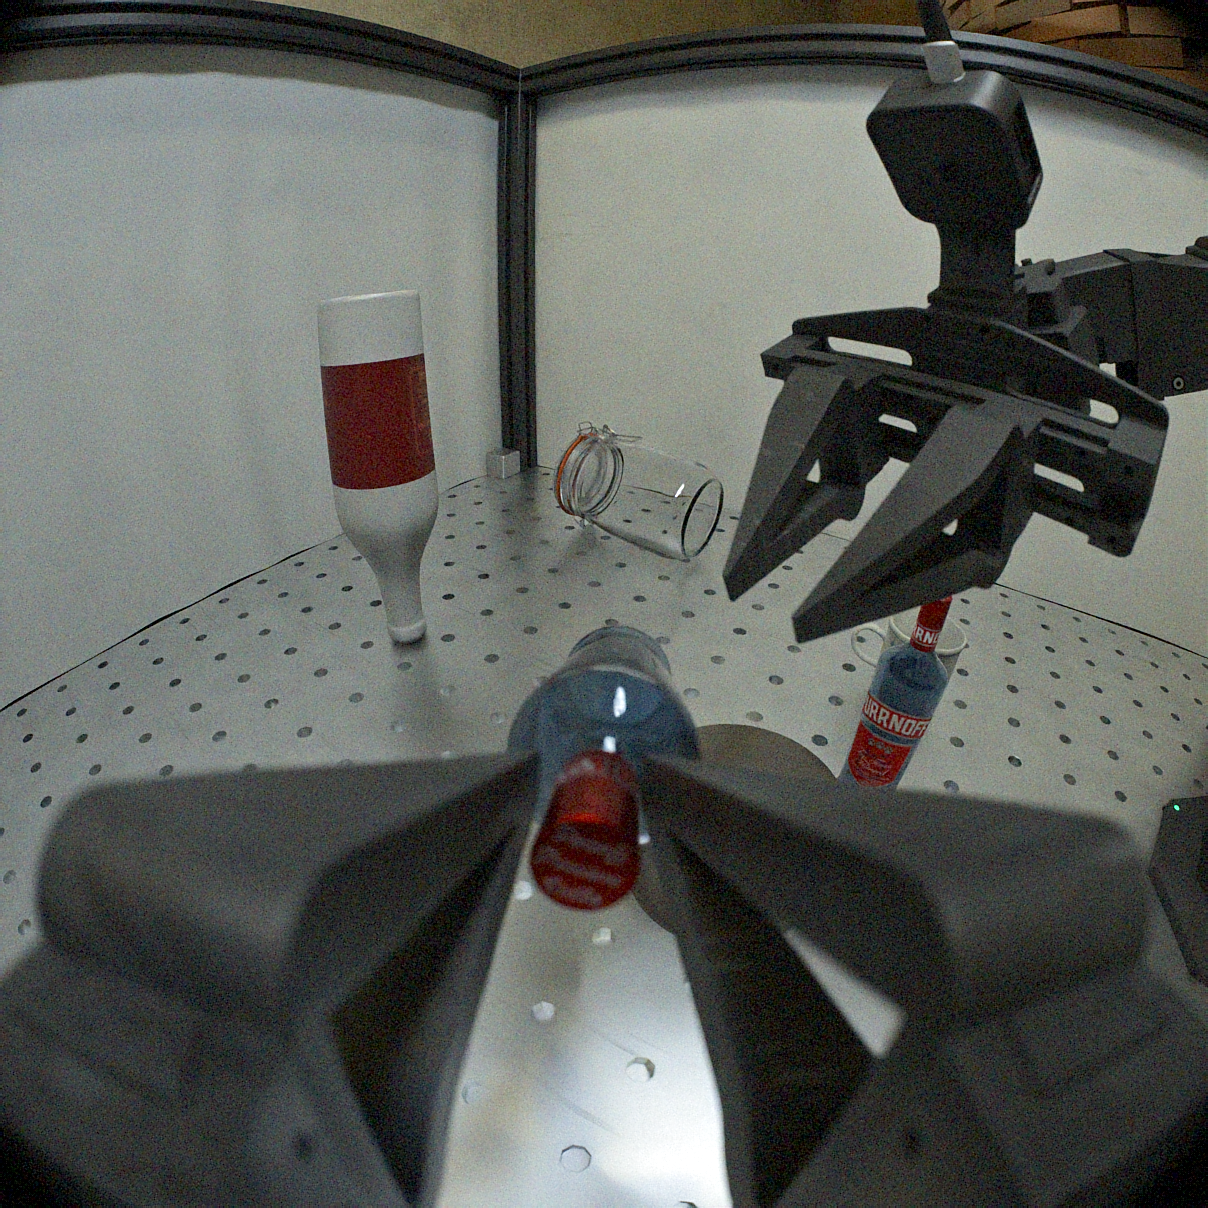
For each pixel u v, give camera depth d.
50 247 0.278
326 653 0.458
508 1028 0.209
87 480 0.388
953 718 0.392
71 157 0.253
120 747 0.333
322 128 0.448
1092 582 0.519
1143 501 0.114
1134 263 0.140
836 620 0.138
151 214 0.346
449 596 0.554
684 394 0.736
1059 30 0.495
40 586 0.365
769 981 0.055
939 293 0.154
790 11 1.365
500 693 0.423
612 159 0.625
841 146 0.480
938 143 0.113
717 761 0.285
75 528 0.387
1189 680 0.407
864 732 0.287
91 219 0.299
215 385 0.477
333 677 0.431
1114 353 0.169
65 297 0.311
